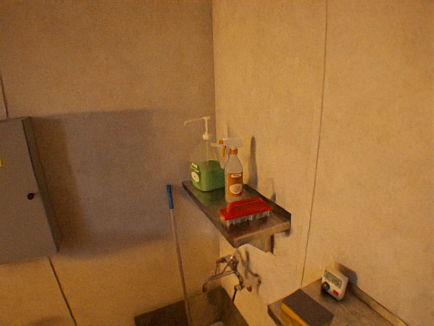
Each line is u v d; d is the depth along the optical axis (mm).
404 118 455
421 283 452
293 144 781
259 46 856
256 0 820
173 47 1111
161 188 1277
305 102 704
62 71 942
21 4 800
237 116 1085
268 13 778
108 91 1043
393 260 515
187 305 1358
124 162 1157
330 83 612
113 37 991
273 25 768
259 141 956
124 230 1250
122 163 1155
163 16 1053
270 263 1024
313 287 667
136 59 1057
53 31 885
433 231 426
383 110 495
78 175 1081
